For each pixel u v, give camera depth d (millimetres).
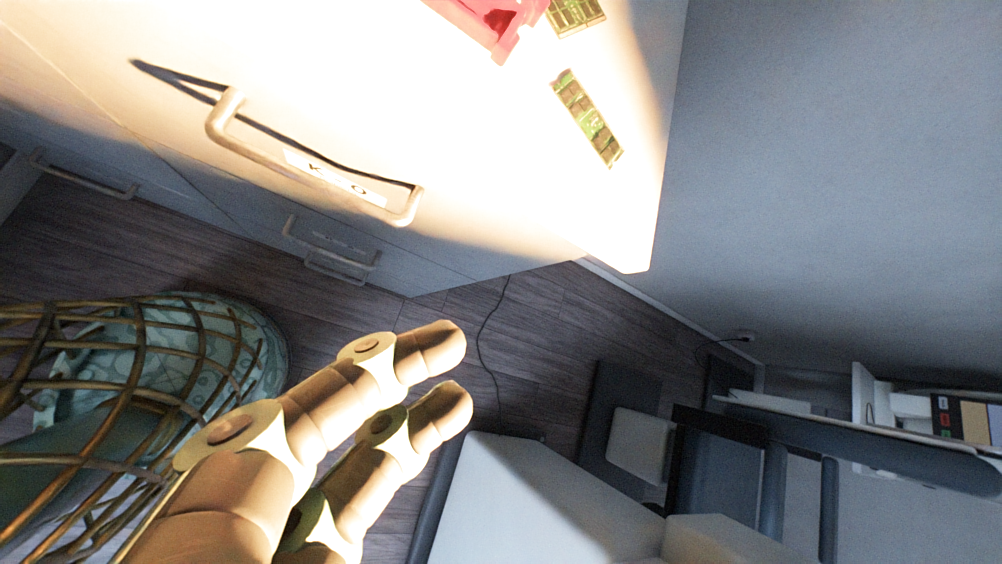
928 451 611
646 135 246
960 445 597
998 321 912
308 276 900
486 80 168
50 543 226
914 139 495
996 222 591
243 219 554
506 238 288
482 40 152
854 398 1346
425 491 1017
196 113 222
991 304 844
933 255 734
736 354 2275
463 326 1146
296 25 121
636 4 259
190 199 522
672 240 1045
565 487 737
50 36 178
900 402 1294
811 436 769
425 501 994
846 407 1910
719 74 499
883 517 1617
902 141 505
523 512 678
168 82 192
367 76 134
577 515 593
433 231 326
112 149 370
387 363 59
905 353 1370
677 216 909
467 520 842
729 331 1829
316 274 911
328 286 926
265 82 167
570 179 195
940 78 408
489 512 776
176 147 301
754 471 1132
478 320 1181
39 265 624
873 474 1365
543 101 189
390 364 60
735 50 458
